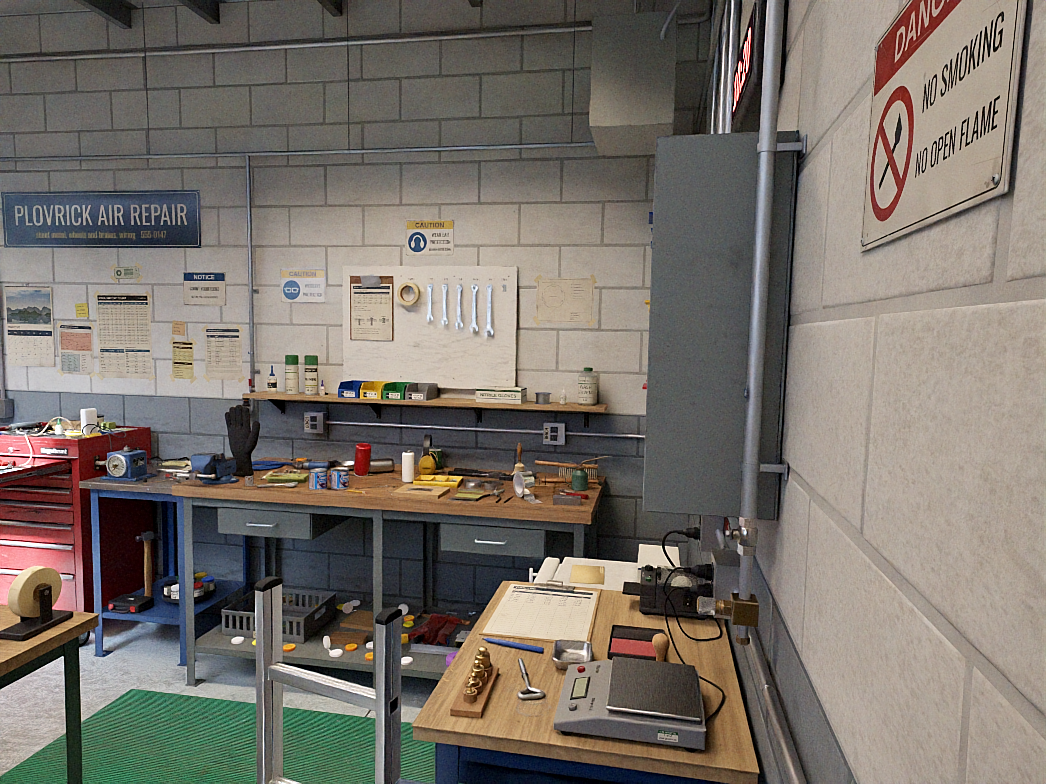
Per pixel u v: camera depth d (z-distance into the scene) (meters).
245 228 3.516
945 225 0.433
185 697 2.902
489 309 3.249
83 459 3.264
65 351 3.776
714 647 1.372
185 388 3.660
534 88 3.180
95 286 3.709
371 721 2.740
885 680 0.514
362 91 3.336
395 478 3.113
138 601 3.261
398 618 1.457
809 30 0.879
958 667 0.396
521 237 3.251
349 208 3.400
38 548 3.328
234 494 2.857
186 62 3.497
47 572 1.577
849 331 0.638
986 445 0.368
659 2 3.046
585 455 3.285
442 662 2.875
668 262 0.947
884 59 0.559
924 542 0.445
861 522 0.584
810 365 0.792
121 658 3.248
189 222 3.568
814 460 0.756
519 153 3.220
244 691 2.965
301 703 2.876
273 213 3.480
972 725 0.376
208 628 3.578
